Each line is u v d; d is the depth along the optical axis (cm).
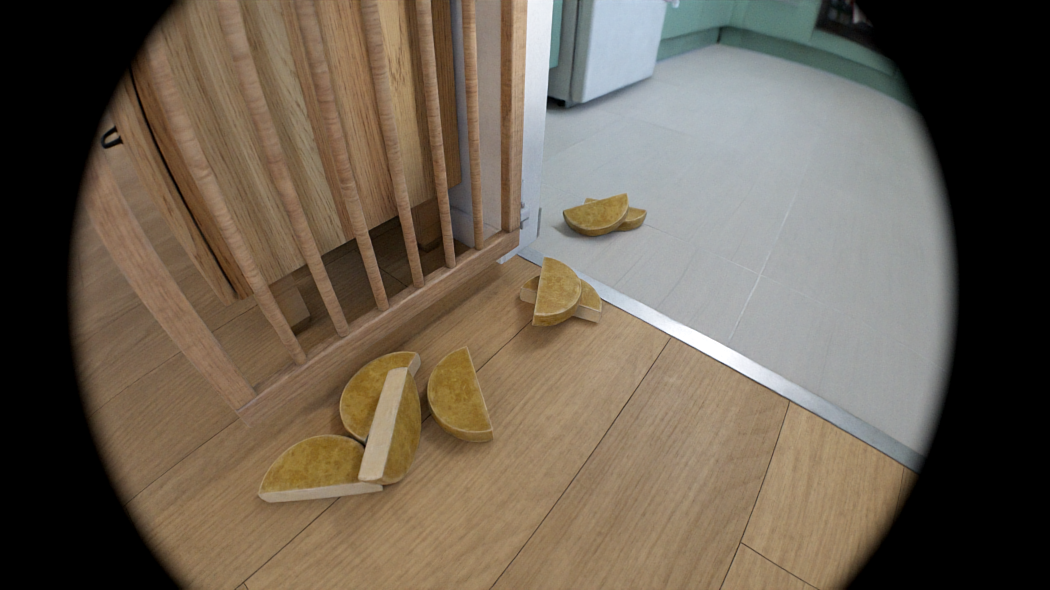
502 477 44.9
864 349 59.1
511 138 54.0
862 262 76.7
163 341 57.7
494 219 69.2
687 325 62.8
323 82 31.9
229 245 32.6
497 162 61.2
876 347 59.4
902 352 58.5
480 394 49.6
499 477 44.9
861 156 122.1
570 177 99.3
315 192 47.2
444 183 48.9
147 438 45.5
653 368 56.6
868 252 79.5
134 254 26.1
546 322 57.6
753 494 43.1
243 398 40.0
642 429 49.5
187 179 35.0
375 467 38.4
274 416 49.5
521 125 54.2
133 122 28.8
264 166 40.7
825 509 41.1
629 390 53.8
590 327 62.2
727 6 230.1
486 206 68.7
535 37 52.0
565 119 130.0
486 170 63.8
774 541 39.0
